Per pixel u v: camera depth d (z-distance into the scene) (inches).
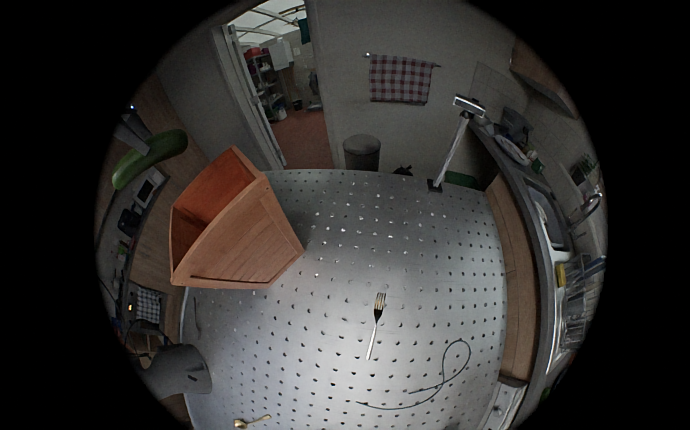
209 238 6.04
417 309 13.98
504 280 13.60
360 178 22.70
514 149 18.58
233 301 15.11
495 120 25.31
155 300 23.61
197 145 44.05
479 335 11.21
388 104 33.79
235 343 12.47
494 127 26.40
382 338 12.95
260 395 9.20
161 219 32.08
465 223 18.06
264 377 10.66
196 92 20.89
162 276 31.33
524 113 16.48
